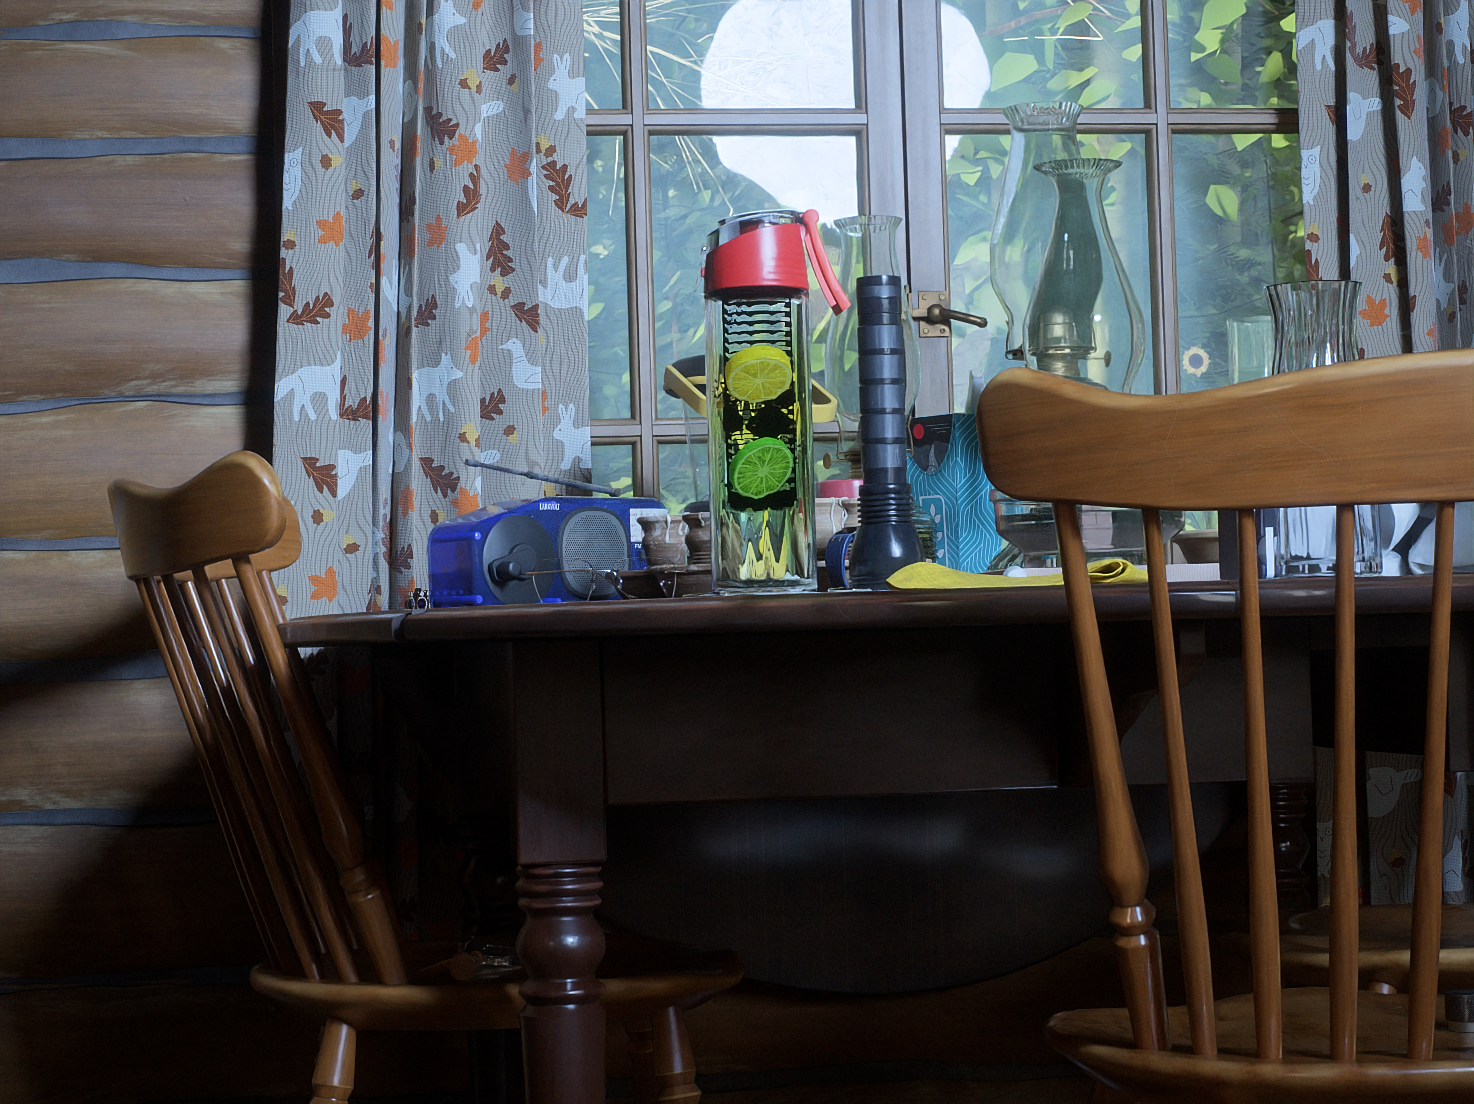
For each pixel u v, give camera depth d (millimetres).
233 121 3074
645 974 2455
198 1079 3035
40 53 3046
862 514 2206
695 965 2579
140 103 3056
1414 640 2372
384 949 2427
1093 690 1849
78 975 3033
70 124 3049
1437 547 1749
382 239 3001
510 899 2943
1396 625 2370
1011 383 1816
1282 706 2354
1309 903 3069
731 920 3031
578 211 3044
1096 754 1862
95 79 3050
